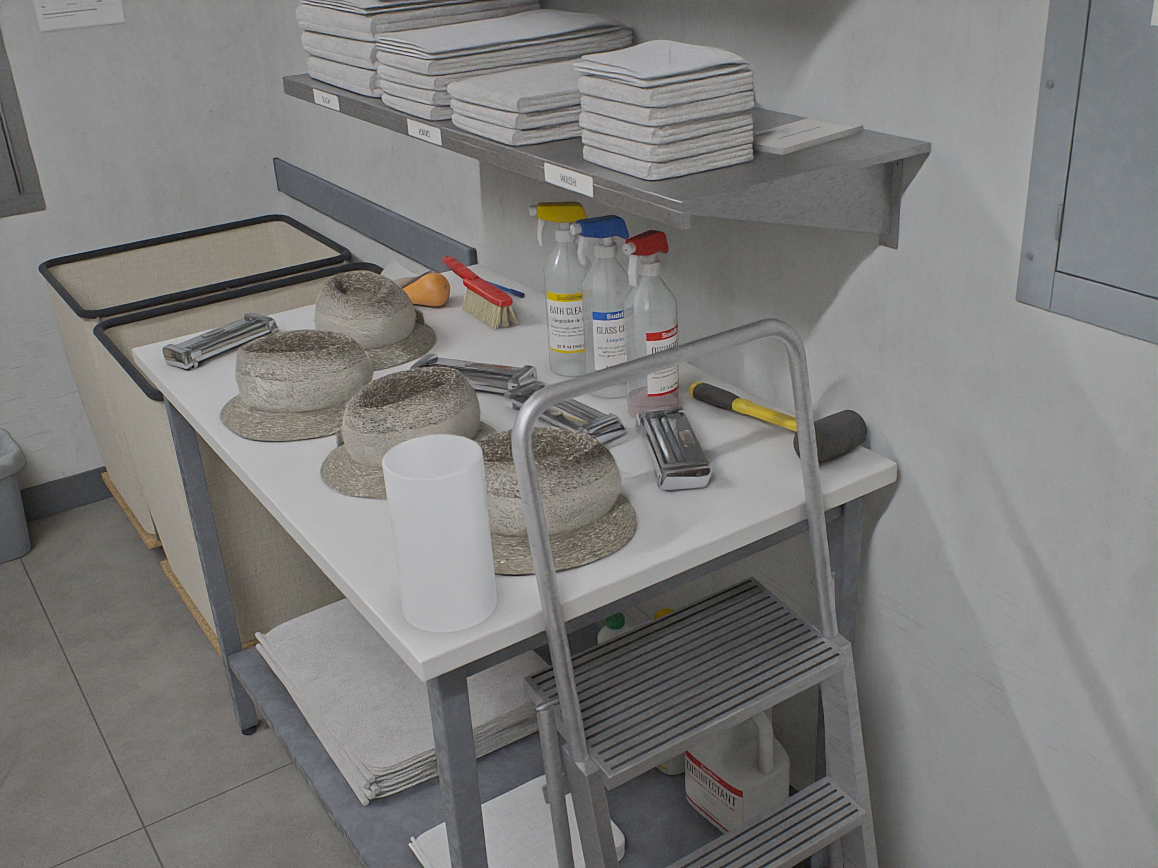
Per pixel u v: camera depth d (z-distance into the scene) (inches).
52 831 94.30
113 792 97.95
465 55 69.91
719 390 74.00
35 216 129.43
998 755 67.64
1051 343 56.66
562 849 59.31
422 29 75.16
